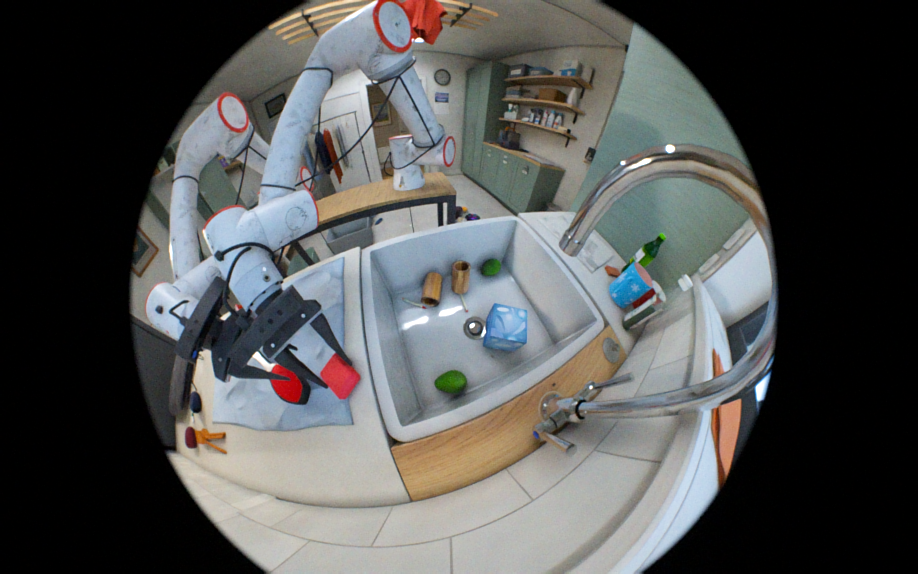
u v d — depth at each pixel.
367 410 0.222
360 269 0.396
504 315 0.471
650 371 0.142
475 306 0.618
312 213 0.190
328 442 0.177
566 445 0.105
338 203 0.538
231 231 0.077
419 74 1.173
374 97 1.908
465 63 1.106
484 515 0.088
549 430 0.165
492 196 2.565
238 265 0.092
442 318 0.587
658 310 0.206
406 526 0.083
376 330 0.312
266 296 0.131
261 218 0.113
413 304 0.613
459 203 2.335
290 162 0.151
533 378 0.271
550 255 0.456
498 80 1.100
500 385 0.304
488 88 1.223
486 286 0.669
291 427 0.170
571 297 0.419
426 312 0.597
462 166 2.960
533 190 1.646
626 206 0.389
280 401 0.191
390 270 0.532
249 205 0.831
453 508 0.111
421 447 0.198
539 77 0.725
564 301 0.450
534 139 1.591
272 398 0.189
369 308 0.337
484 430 0.217
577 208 0.636
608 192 0.075
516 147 1.870
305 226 0.191
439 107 1.801
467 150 2.530
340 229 1.664
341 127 1.142
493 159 2.023
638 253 0.336
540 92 0.887
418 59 0.924
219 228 0.061
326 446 0.172
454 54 0.932
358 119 1.463
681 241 0.210
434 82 1.360
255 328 0.096
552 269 0.465
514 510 0.082
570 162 1.325
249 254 0.105
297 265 1.400
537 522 0.055
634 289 0.288
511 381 0.284
